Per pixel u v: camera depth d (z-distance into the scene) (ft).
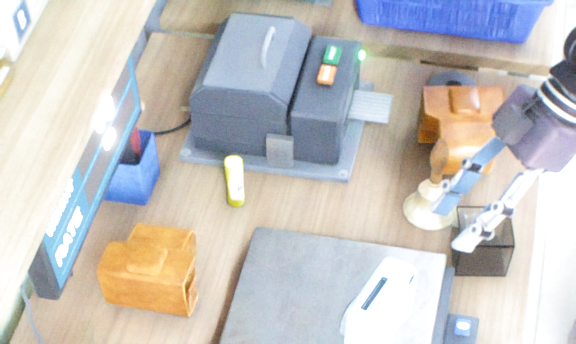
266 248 4.800
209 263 4.957
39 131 2.627
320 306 4.598
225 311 4.794
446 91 5.106
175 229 4.786
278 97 4.899
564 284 8.152
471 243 3.896
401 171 5.222
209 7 6.046
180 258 4.612
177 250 4.656
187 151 5.305
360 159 5.283
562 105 3.495
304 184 5.207
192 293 4.680
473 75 5.597
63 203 3.707
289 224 5.065
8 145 2.606
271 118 5.000
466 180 3.951
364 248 4.768
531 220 4.998
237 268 4.930
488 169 5.090
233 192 5.054
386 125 5.412
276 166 5.235
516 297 4.746
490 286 4.789
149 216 5.145
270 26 5.250
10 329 5.235
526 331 7.922
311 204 5.130
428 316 4.536
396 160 5.267
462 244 3.903
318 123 4.952
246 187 5.217
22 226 2.449
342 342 4.485
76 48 2.804
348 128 5.360
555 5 5.911
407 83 5.586
